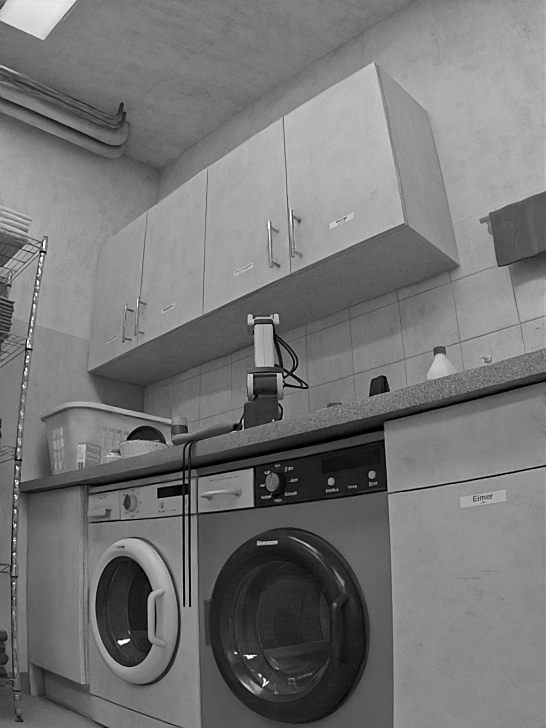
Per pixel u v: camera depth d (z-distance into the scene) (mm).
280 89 2630
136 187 3110
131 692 1561
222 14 2209
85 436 2098
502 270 1633
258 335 1646
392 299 1908
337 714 1069
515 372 923
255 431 1334
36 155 2666
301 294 1926
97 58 2402
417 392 1055
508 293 1605
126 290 2513
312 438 1285
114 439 2172
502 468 941
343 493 1203
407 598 1007
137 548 1608
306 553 1180
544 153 1588
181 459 1504
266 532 1295
